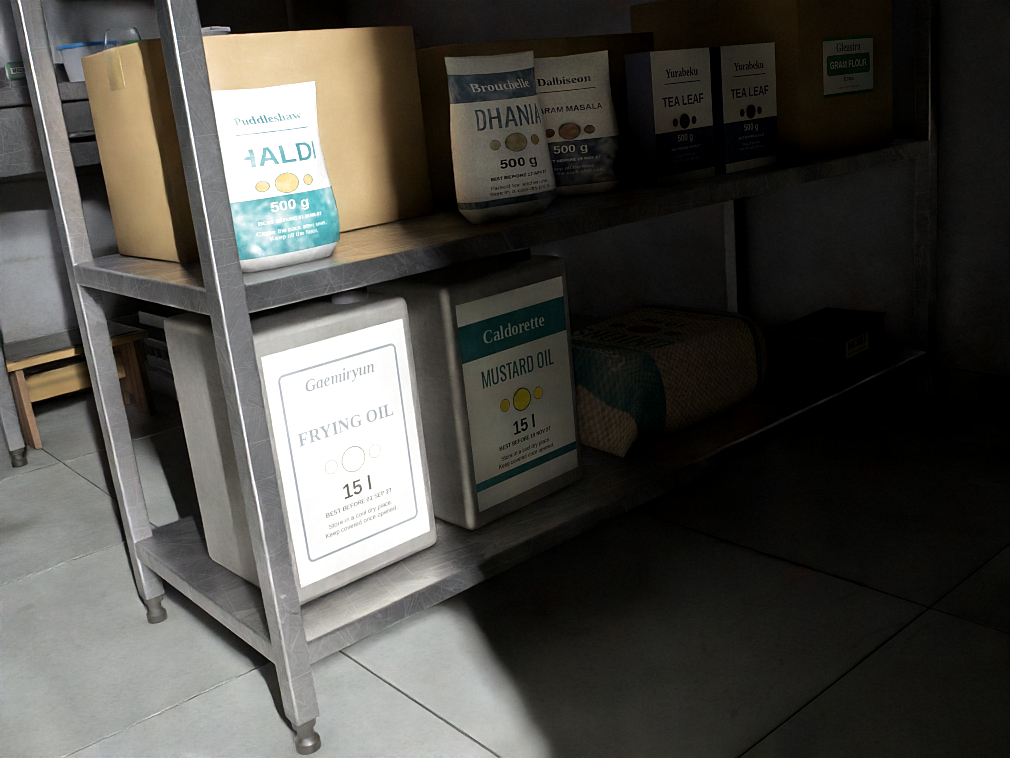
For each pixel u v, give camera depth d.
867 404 2.166
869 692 1.188
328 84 1.352
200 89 0.980
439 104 1.521
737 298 2.349
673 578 1.511
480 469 1.392
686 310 1.930
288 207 1.126
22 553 1.847
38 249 2.823
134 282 1.207
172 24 0.953
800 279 2.250
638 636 1.364
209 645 1.456
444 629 1.435
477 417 1.375
